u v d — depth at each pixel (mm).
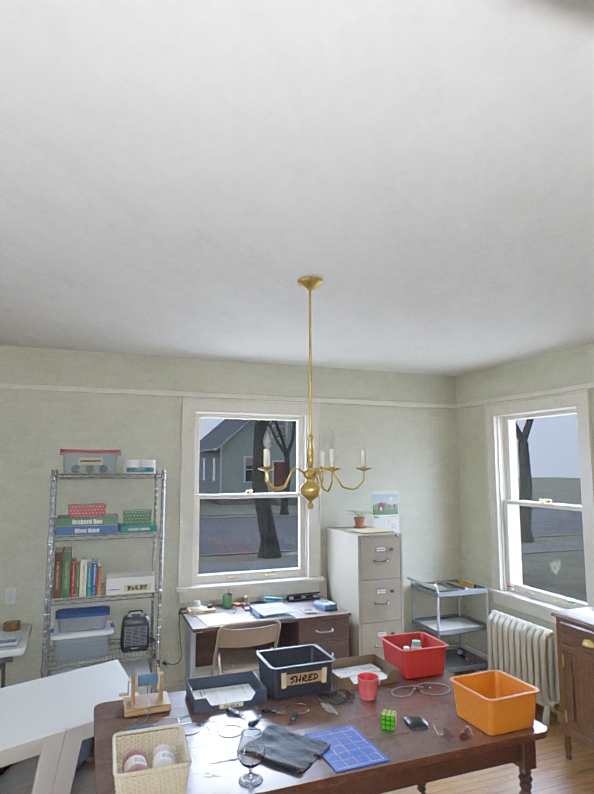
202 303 3056
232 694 2660
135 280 2676
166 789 1822
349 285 2748
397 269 2523
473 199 1859
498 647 4467
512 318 3364
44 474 4131
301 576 4794
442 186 1772
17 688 2587
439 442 5390
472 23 1119
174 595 4368
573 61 1225
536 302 3034
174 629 4341
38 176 1713
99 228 2089
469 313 3254
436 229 2095
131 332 3726
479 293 2875
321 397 4997
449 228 2086
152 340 3965
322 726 2354
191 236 2161
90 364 4328
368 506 5047
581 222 2035
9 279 2664
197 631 3787
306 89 1315
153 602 4246
